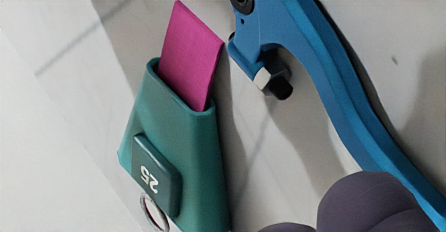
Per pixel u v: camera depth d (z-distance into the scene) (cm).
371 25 35.4
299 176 41.7
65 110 55.5
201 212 45.6
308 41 36.2
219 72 43.3
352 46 36.5
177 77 44.3
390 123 36.5
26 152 56.1
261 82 39.2
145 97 45.6
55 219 54.6
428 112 34.8
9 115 56.9
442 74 33.7
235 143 44.3
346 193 18.8
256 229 45.6
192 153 44.4
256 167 43.8
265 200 44.2
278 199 43.4
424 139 35.5
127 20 47.3
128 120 47.6
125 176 53.1
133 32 47.3
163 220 47.5
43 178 55.5
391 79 35.6
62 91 55.0
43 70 55.8
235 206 46.2
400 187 19.0
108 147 53.4
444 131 34.6
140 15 46.3
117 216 55.3
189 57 43.5
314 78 36.7
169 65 44.5
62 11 51.7
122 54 48.8
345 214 18.7
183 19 43.3
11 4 55.7
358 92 36.1
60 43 53.1
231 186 45.8
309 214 42.2
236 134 44.0
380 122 36.1
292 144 41.3
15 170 55.5
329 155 39.7
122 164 48.9
